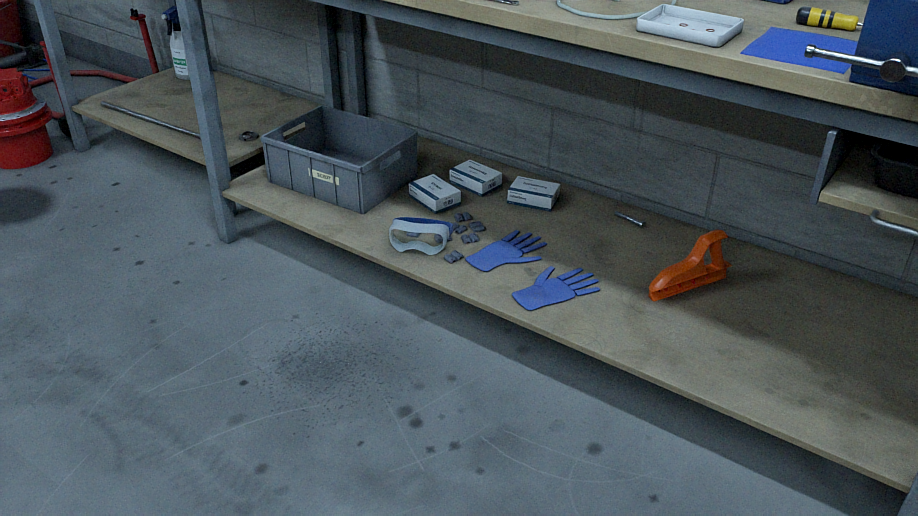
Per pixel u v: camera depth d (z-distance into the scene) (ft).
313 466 5.716
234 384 6.414
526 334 6.961
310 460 5.762
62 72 9.285
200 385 6.401
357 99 9.020
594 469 5.710
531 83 7.762
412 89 8.699
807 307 6.328
